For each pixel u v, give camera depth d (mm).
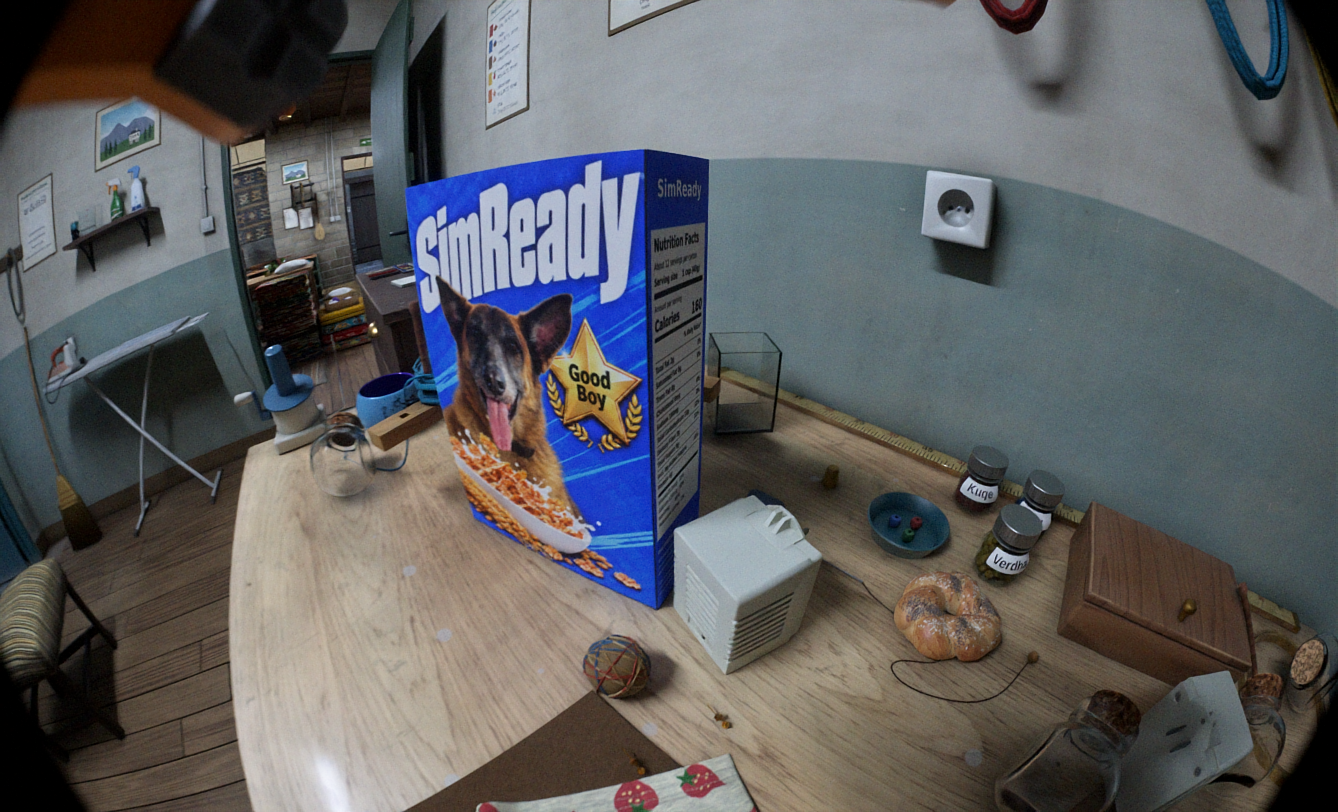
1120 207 251
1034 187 316
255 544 311
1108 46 186
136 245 922
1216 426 209
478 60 1065
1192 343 223
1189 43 108
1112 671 185
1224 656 102
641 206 189
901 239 450
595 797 173
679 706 237
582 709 230
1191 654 131
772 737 214
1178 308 229
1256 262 139
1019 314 373
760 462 493
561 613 305
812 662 264
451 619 287
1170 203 205
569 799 171
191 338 1319
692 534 268
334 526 360
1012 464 418
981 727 189
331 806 126
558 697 239
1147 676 163
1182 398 242
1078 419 345
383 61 1328
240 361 1575
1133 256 256
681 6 526
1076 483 357
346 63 1493
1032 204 324
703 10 505
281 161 4026
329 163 4590
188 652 643
